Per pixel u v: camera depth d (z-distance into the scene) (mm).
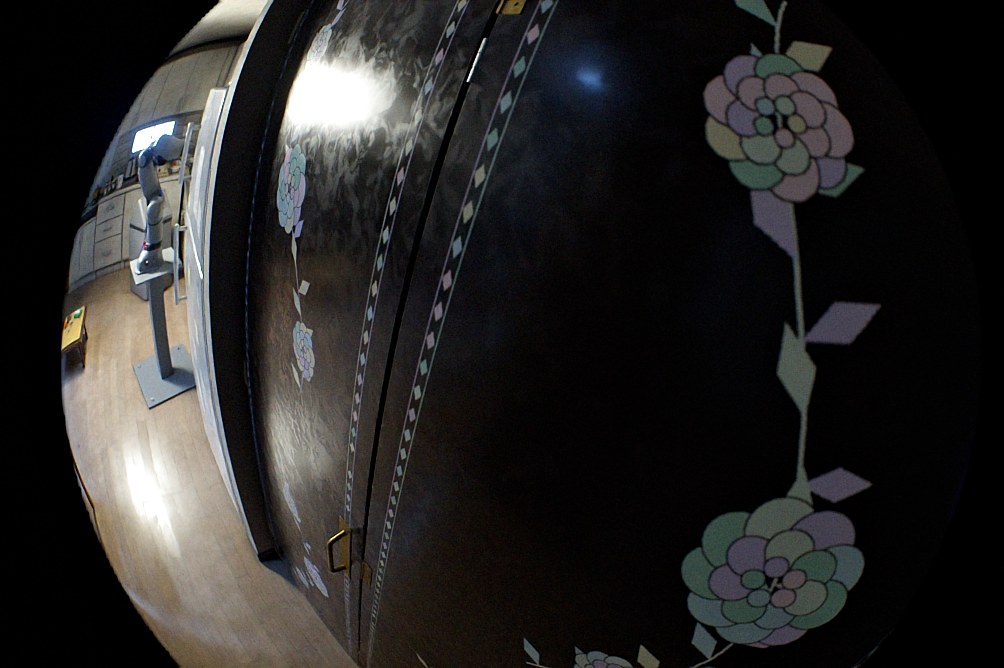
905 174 104
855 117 115
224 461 1154
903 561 120
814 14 95
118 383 1483
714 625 219
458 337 318
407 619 542
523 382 285
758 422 188
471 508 355
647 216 206
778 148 152
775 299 172
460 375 325
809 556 173
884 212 122
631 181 207
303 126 448
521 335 278
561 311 254
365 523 534
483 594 380
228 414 905
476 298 297
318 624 1195
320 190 430
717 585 215
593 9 187
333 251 427
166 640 588
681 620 236
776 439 183
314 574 907
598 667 299
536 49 220
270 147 545
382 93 326
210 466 1528
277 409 703
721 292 190
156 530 1065
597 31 191
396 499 445
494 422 312
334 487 577
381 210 353
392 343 381
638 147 199
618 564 263
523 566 328
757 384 186
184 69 1677
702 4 145
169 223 2131
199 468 1481
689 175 186
